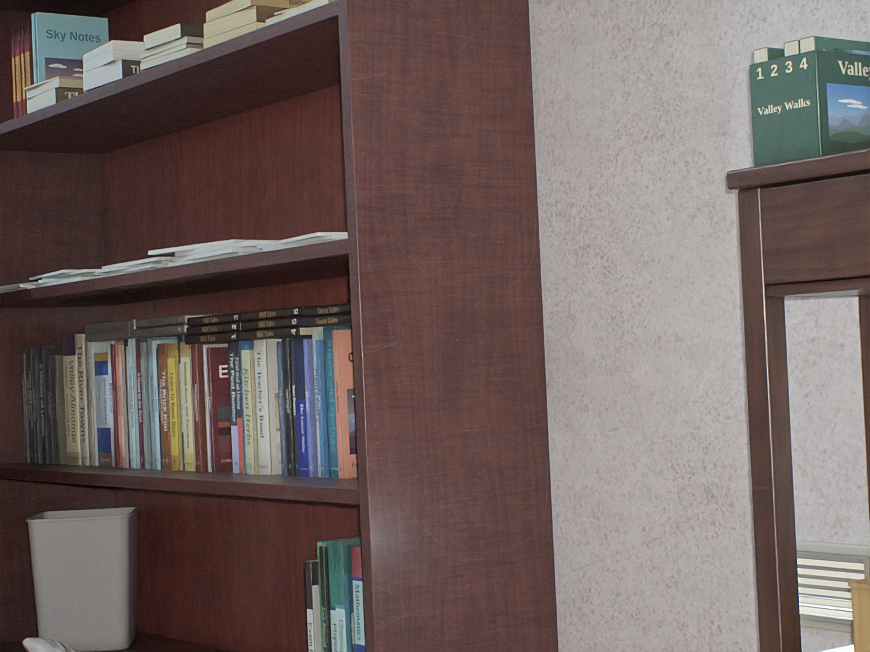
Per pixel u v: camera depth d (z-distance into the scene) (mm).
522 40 2556
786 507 1887
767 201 1871
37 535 3385
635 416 2418
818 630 2154
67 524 3389
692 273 2319
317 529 3073
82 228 3731
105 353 3308
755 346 1893
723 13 2261
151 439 3155
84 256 3731
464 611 2447
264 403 2808
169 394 3070
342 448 2622
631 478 2428
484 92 2509
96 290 3066
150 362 3142
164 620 3571
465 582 2450
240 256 2633
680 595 2353
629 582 2436
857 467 2097
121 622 3403
